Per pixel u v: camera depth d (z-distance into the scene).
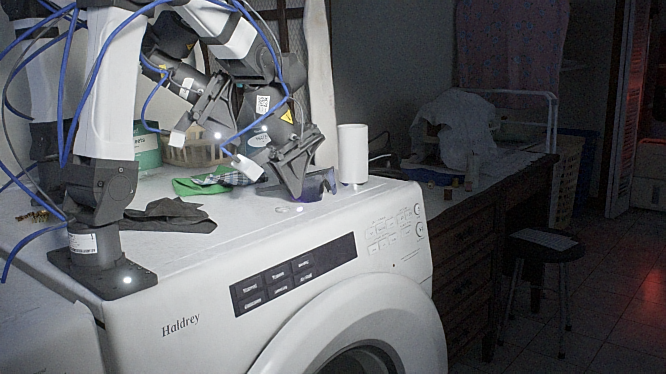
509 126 3.506
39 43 1.018
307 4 1.232
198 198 1.056
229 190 1.091
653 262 3.067
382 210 1.012
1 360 0.518
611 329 2.387
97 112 0.677
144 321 0.655
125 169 0.703
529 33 2.606
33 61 1.032
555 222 3.570
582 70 3.898
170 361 0.678
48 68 1.037
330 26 2.043
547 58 2.598
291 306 0.831
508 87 2.713
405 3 2.422
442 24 2.690
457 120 2.186
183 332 0.693
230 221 0.917
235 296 0.751
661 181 3.820
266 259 0.798
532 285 2.439
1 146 1.259
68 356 0.573
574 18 3.856
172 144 0.940
